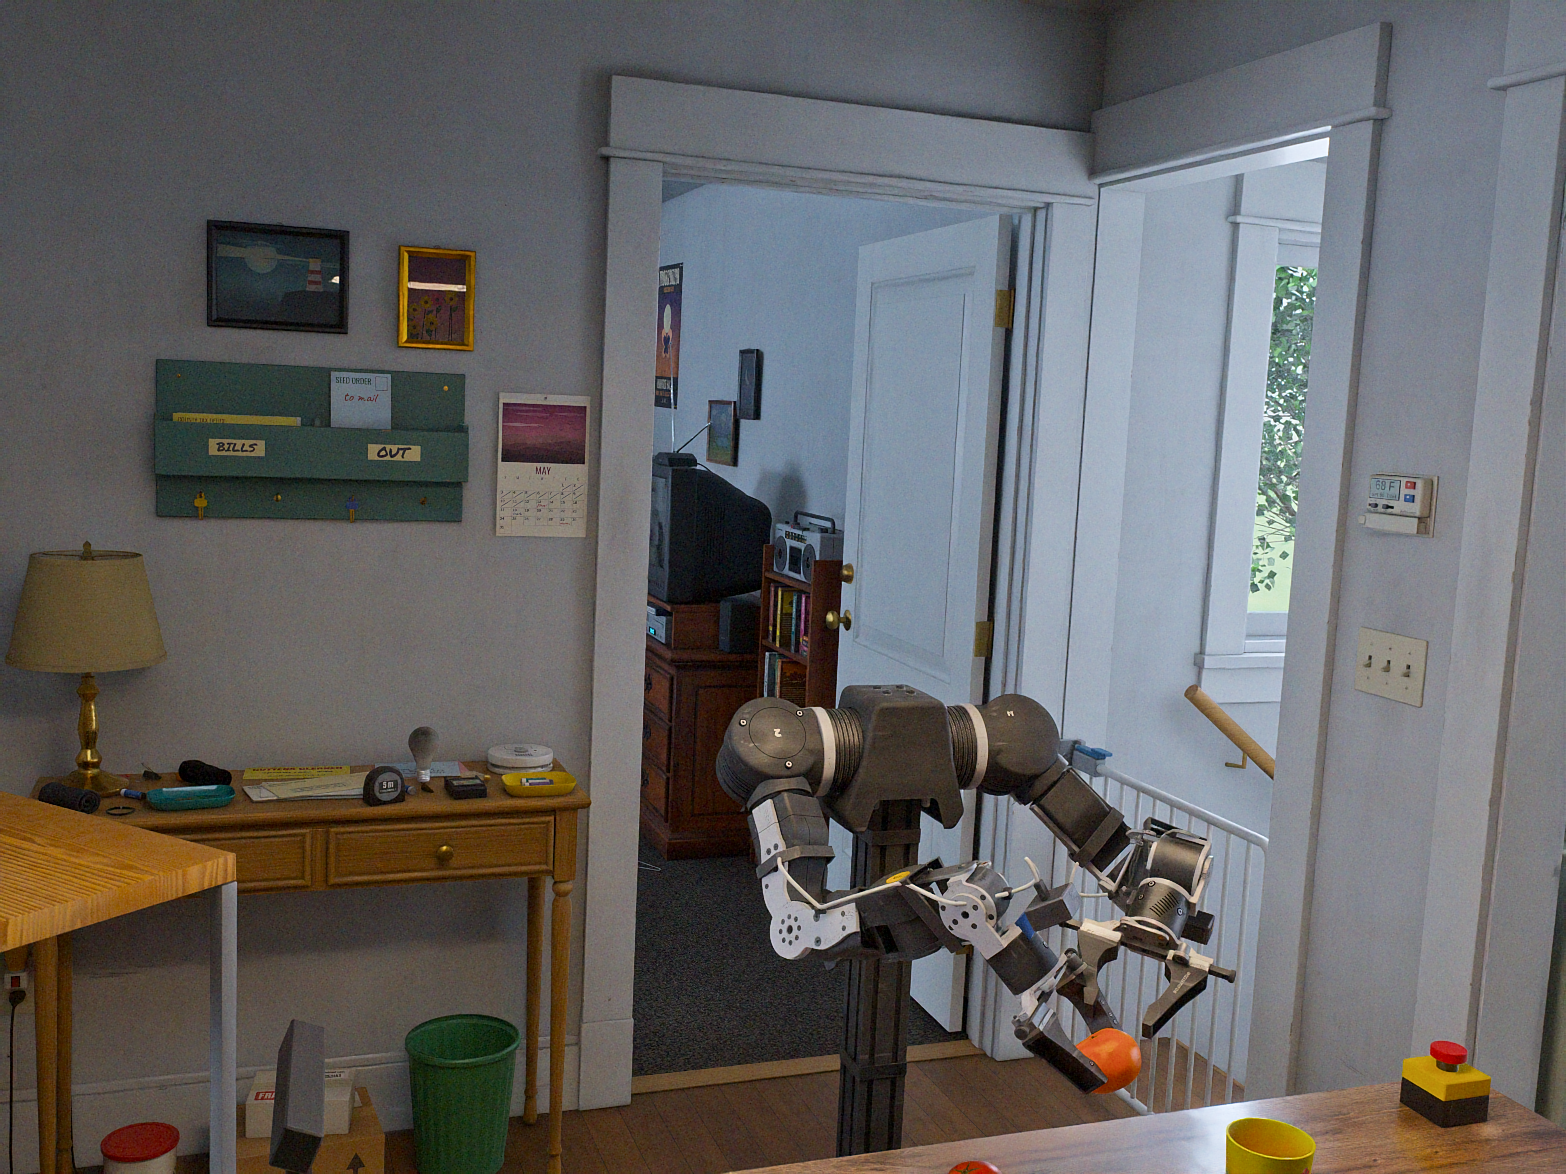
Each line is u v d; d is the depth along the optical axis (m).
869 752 1.700
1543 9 2.258
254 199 2.881
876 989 1.778
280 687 3.010
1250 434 3.693
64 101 2.751
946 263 3.839
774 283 5.594
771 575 4.988
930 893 1.450
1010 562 3.588
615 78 3.056
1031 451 3.518
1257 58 2.938
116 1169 2.757
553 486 3.140
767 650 5.086
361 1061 3.149
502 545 3.125
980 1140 1.637
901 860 1.759
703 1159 3.127
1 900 1.656
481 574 3.118
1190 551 3.702
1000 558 3.649
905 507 4.085
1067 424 3.516
